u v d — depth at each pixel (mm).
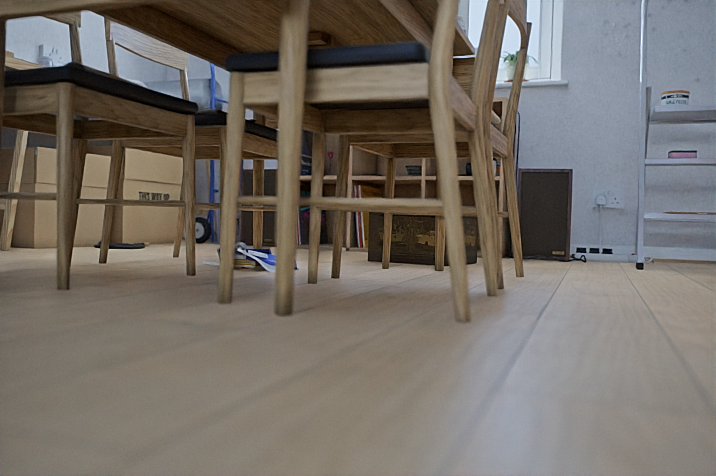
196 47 1864
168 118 1525
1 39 1243
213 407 512
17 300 1082
